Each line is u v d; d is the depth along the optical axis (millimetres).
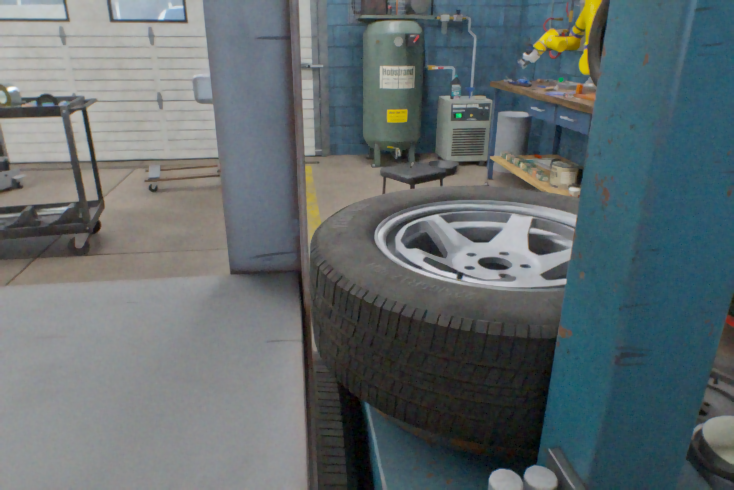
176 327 202
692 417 593
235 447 144
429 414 775
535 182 4101
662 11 453
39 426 151
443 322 720
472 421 752
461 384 737
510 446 762
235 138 226
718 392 1797
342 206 4246
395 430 963
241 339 194
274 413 157
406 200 1192
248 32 211
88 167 5414
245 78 217
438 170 3696
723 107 460
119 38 5229
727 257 519
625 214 517
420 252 966
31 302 219
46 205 3545
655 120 468
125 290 230
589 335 592
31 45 5147
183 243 3489
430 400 764
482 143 5446
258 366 178
